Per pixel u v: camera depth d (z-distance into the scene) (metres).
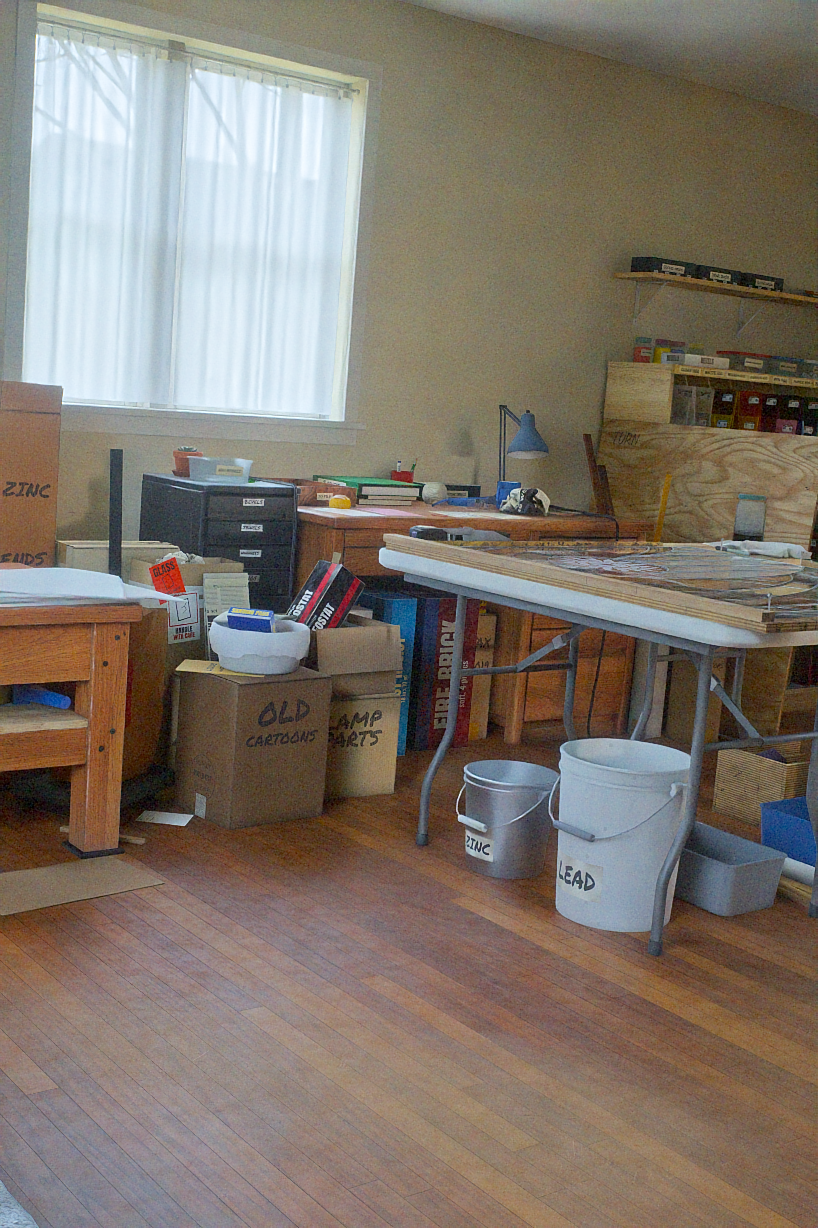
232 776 3.795
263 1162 2.208
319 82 4.976
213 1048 2.570
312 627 4.167
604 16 5.065
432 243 5.315
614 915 3.296
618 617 3.120
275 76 4.983
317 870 3.557
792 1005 2.963
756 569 3.790
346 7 4.951
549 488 5.839
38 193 4.474
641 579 3.358
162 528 4.504
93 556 4.146
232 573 4.229
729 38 5.225
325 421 5.117
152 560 4.222
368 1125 2.344
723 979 3.072
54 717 3.466
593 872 3.295
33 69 4.346
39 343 4.537
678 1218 2.145
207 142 4.762
